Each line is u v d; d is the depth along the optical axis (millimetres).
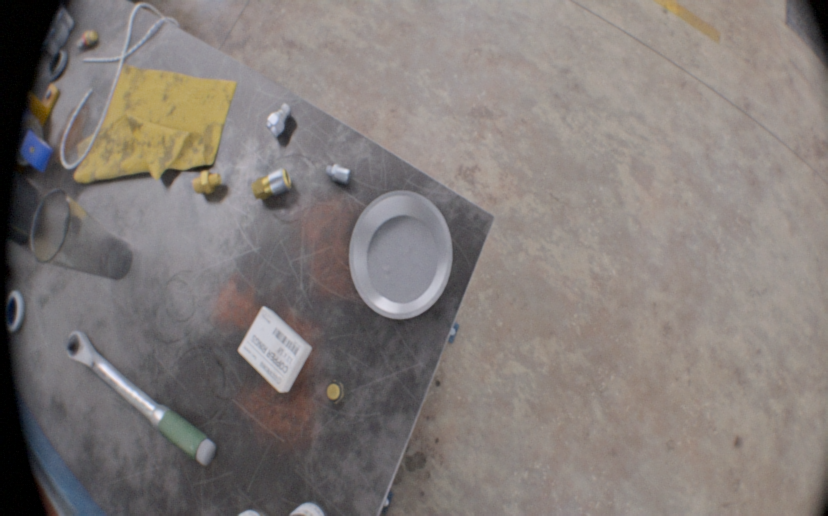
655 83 1666
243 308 564
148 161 592
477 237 585
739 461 1363
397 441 530
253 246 582
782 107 1660
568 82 1660
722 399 1408
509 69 1670
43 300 564
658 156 1597
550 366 1435
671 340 1452
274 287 570
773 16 1770
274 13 1730
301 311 563
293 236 585
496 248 1519
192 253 580
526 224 1538
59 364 545
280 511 512
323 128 619
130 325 558
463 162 1587
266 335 526
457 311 564
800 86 1689
